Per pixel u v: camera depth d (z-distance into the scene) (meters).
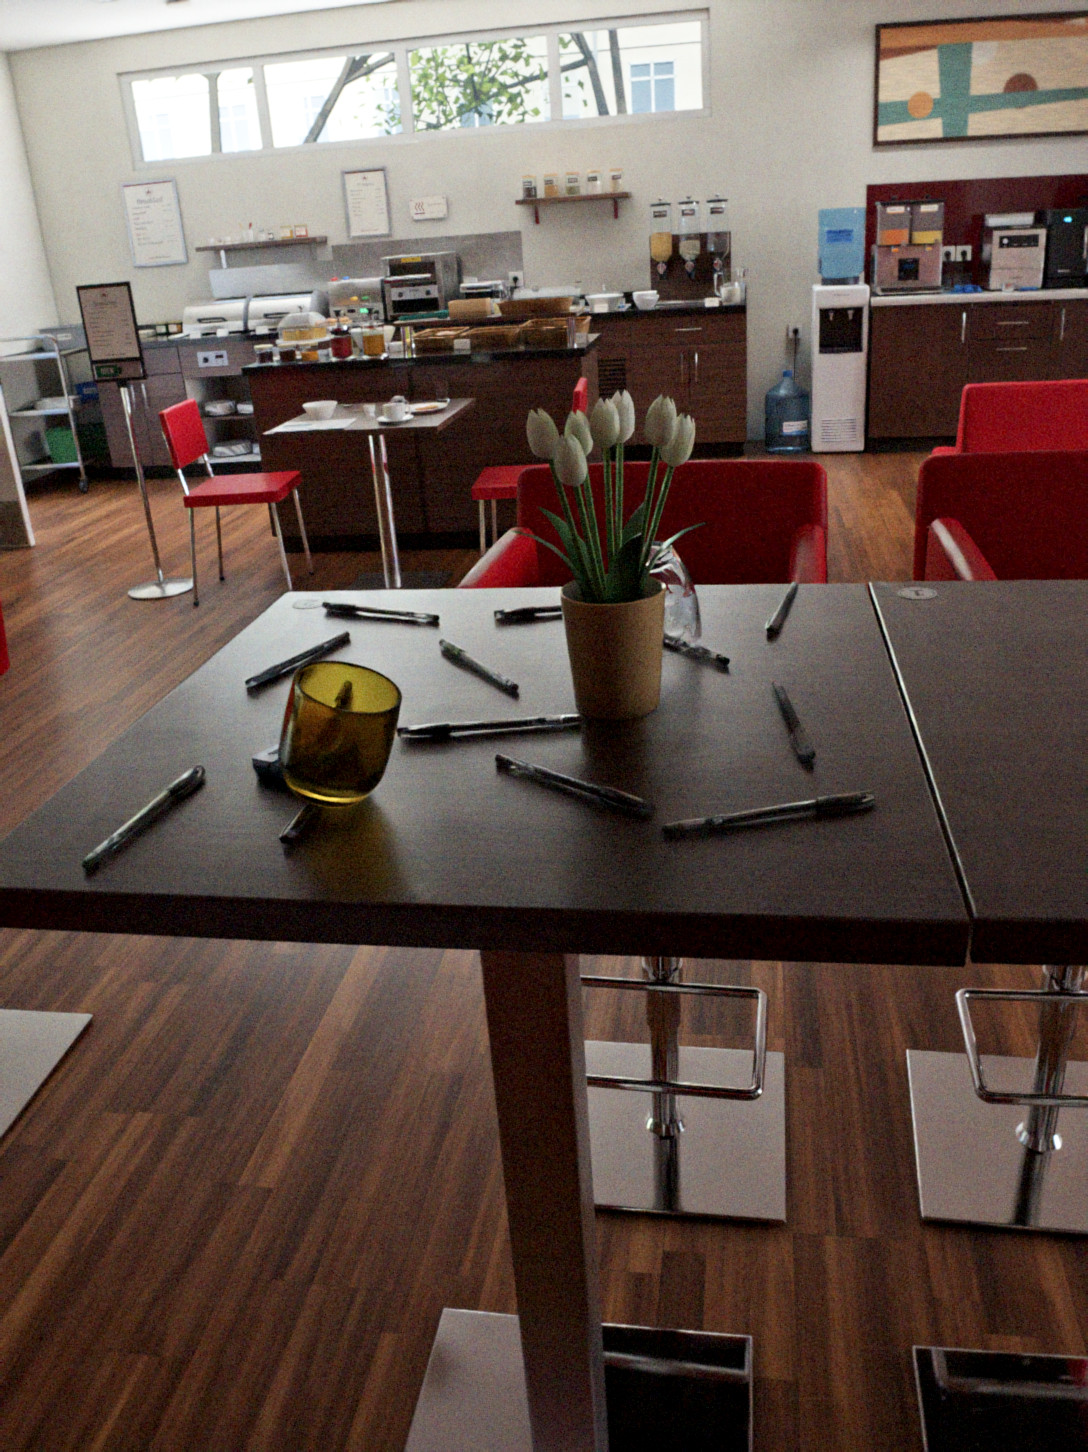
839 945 0.672
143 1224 1.847
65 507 7.198
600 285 7.400
